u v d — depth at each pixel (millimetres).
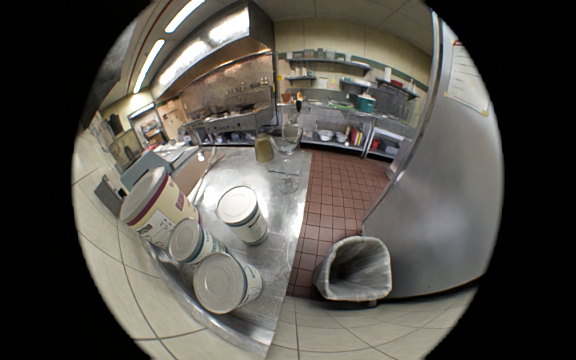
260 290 143
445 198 171
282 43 1362
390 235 500
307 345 82
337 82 1692
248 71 1854
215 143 2458
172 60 842
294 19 946
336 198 1392
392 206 547
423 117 275
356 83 1412
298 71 1597
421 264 204
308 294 679
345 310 312
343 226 1111
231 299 78
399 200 487
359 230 1049
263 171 408
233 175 400
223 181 379
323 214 1243
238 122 1884
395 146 1931
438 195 211
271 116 2420
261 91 2054
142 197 99
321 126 2434
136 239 112
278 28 1125
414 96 1061
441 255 122
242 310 124
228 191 195
